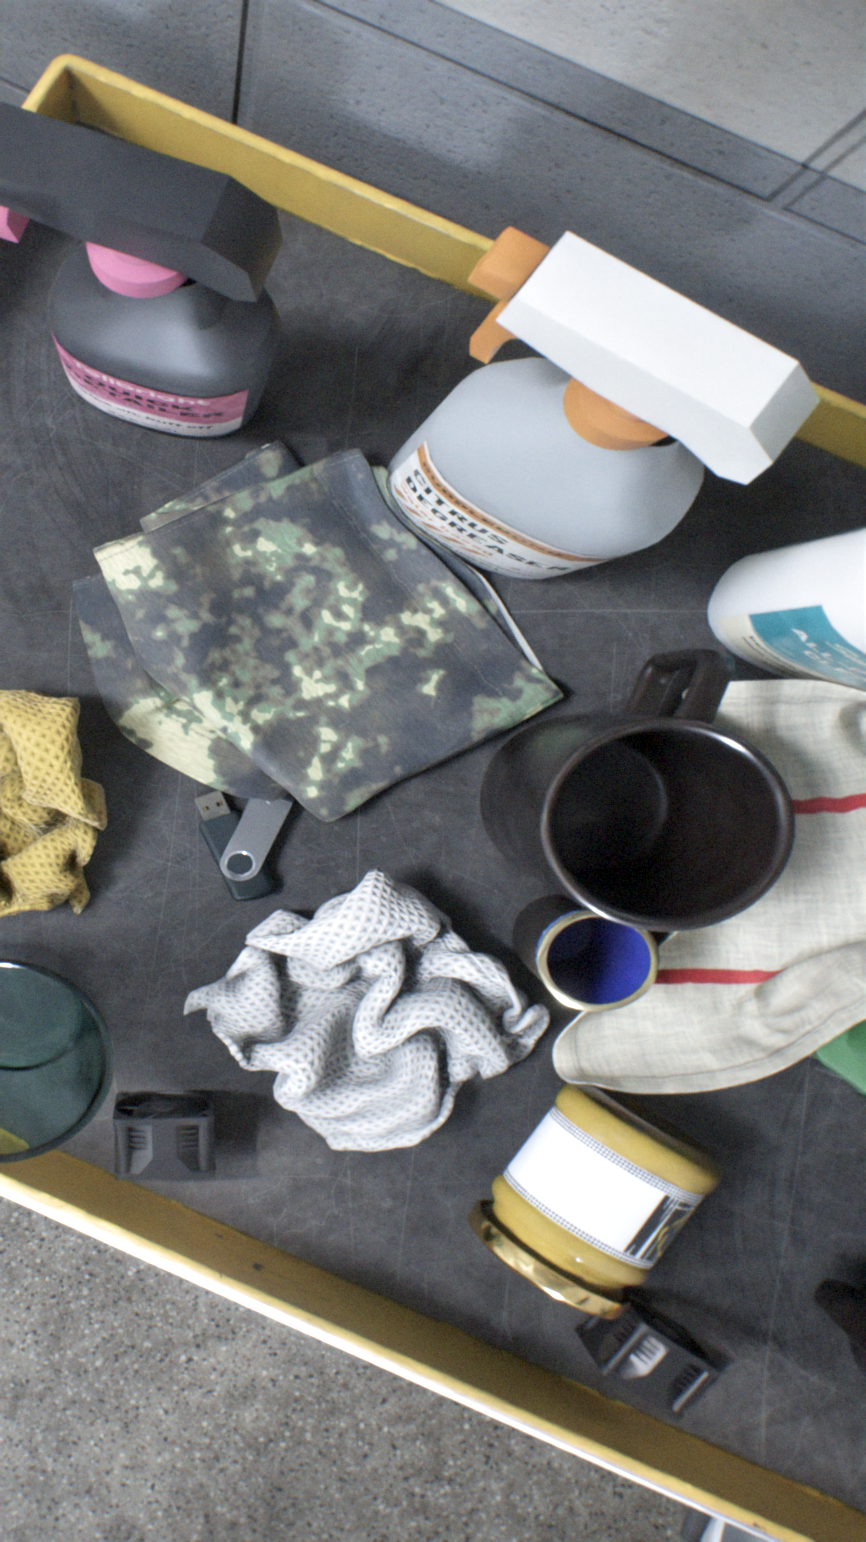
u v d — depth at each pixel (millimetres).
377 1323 566
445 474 491
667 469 440
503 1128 598
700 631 608
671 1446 575
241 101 603
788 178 474
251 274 396
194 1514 1470
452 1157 598
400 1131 577
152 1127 557
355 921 554
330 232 615
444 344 611
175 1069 598
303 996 593
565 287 345
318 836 603
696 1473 559
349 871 602
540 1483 1475
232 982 588
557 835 597
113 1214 557
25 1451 1471
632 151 501
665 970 588
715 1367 560
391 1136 578
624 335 345
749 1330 596
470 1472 1474
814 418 584
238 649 588
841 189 466
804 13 390
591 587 608
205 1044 599
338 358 611
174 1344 1477
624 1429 571
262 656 592
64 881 576
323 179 564
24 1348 1475
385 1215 596
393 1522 1472
